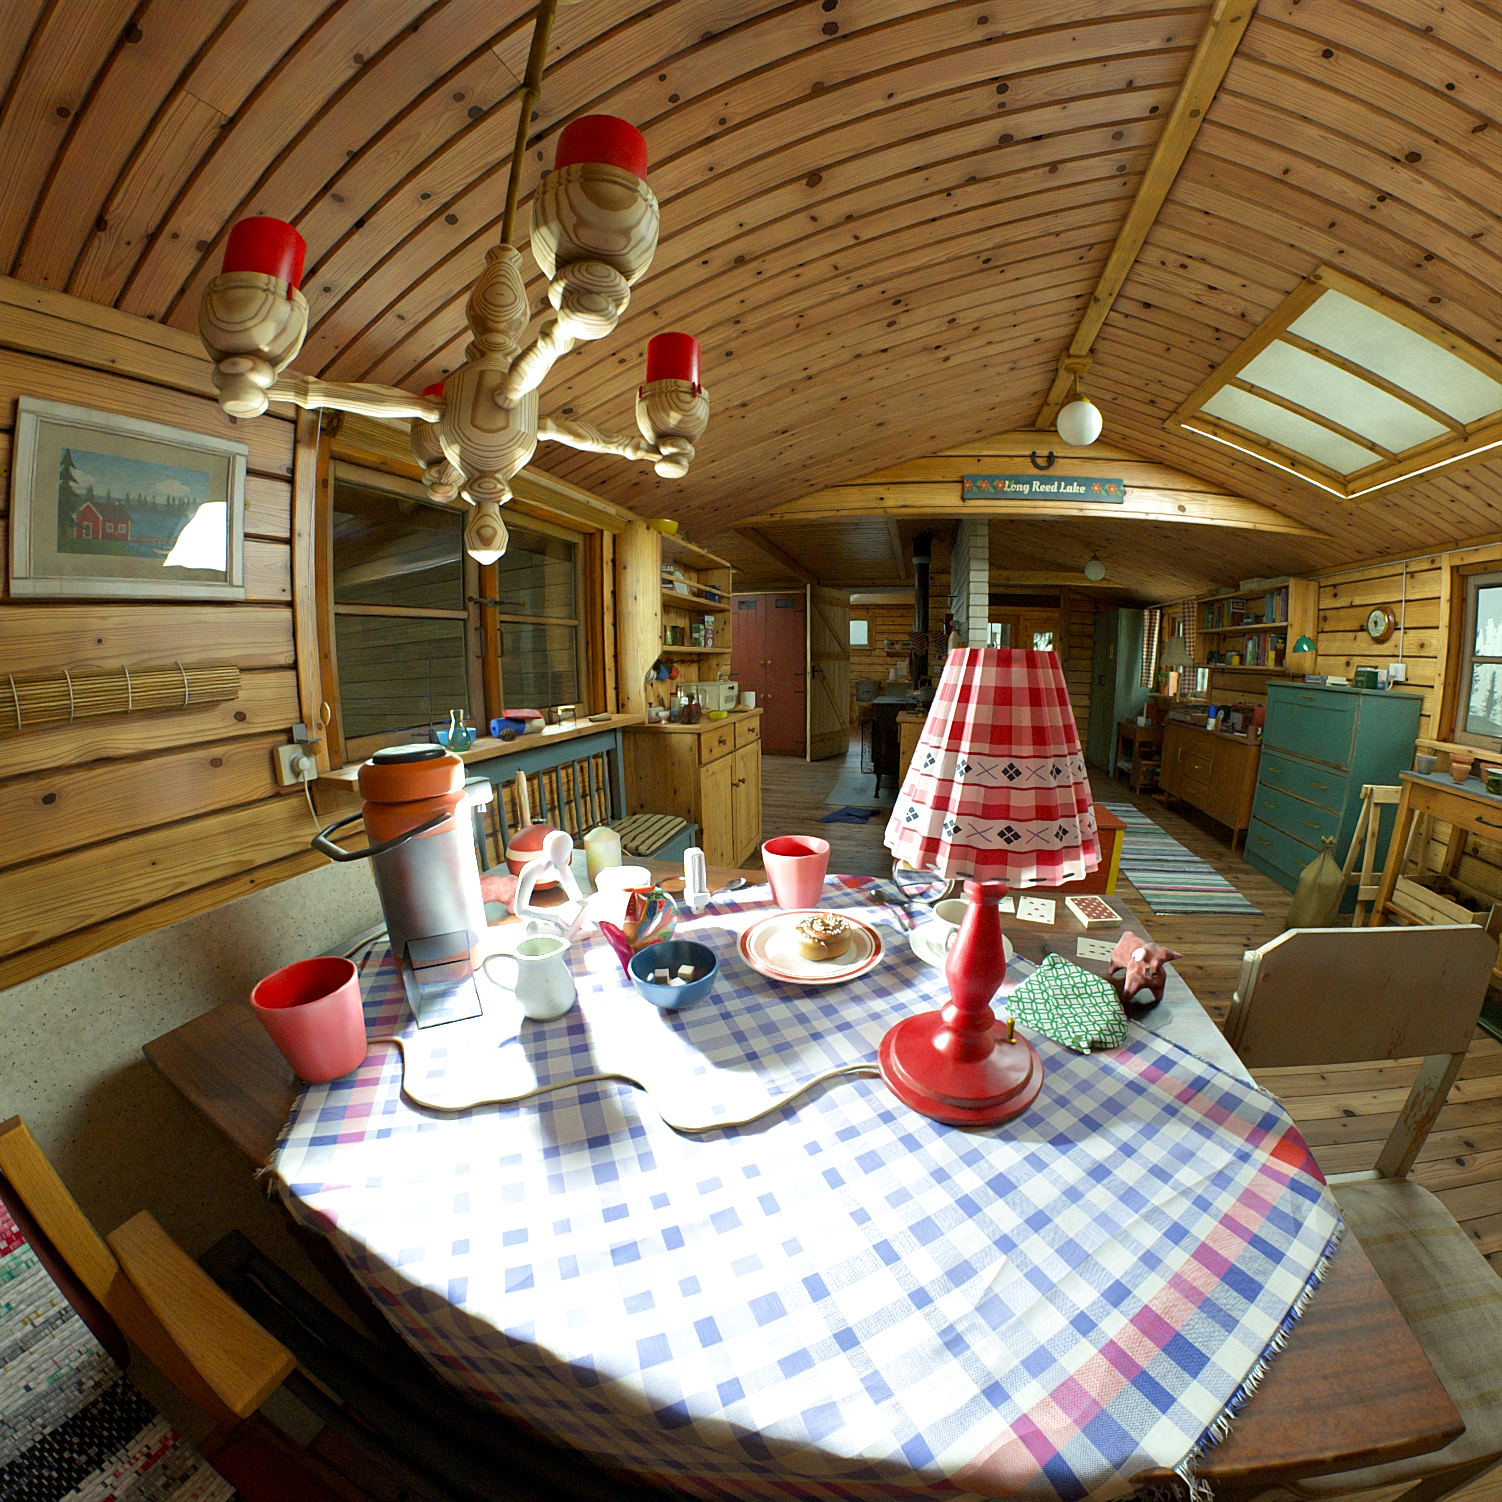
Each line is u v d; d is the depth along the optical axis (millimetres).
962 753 371
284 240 248
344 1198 282
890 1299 255
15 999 293
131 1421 140
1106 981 552
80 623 534
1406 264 611
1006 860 348
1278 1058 487
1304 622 2461
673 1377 206
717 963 588
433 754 584
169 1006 462
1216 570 3204
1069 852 350
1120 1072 434
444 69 393
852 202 862
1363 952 452
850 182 805
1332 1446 103
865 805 4201
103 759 592
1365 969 451
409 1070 431
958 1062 439
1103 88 567
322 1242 452
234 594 790
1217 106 542
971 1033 437
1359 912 1670
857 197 850
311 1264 515
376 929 706
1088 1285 242
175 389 607
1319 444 1496
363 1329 537
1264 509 2064
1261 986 493
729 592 2973
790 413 1793
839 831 3575
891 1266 278
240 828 847
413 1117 380
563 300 268
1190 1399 157
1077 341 1525
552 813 1913
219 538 748
